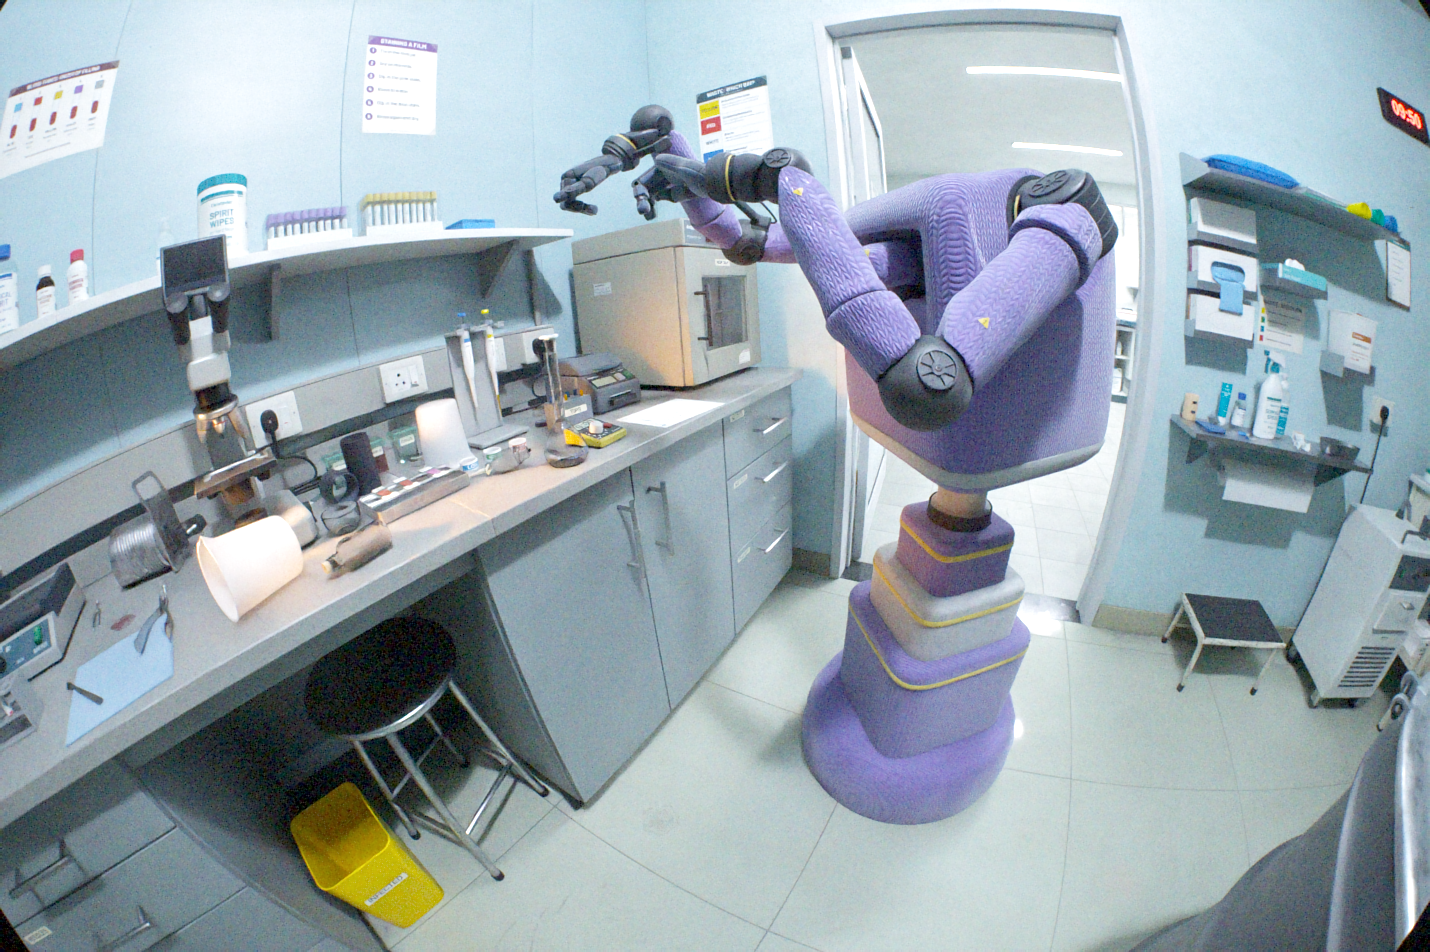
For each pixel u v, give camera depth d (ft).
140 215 1.101
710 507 3.811
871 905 2.092
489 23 2.858
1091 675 3.546
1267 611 2.715
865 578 5.882
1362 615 1.228
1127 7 1.815
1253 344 2.279
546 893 2.265
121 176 0.860
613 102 4.477
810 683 4.281
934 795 2.504
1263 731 1.880
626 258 3.867
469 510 1.992
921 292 2.362
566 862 2.539
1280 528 2.529
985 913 1.791
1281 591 2.567
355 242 2.117
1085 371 1.708
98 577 1.086
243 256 1.528
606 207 4.788
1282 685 2.145
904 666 2.542
